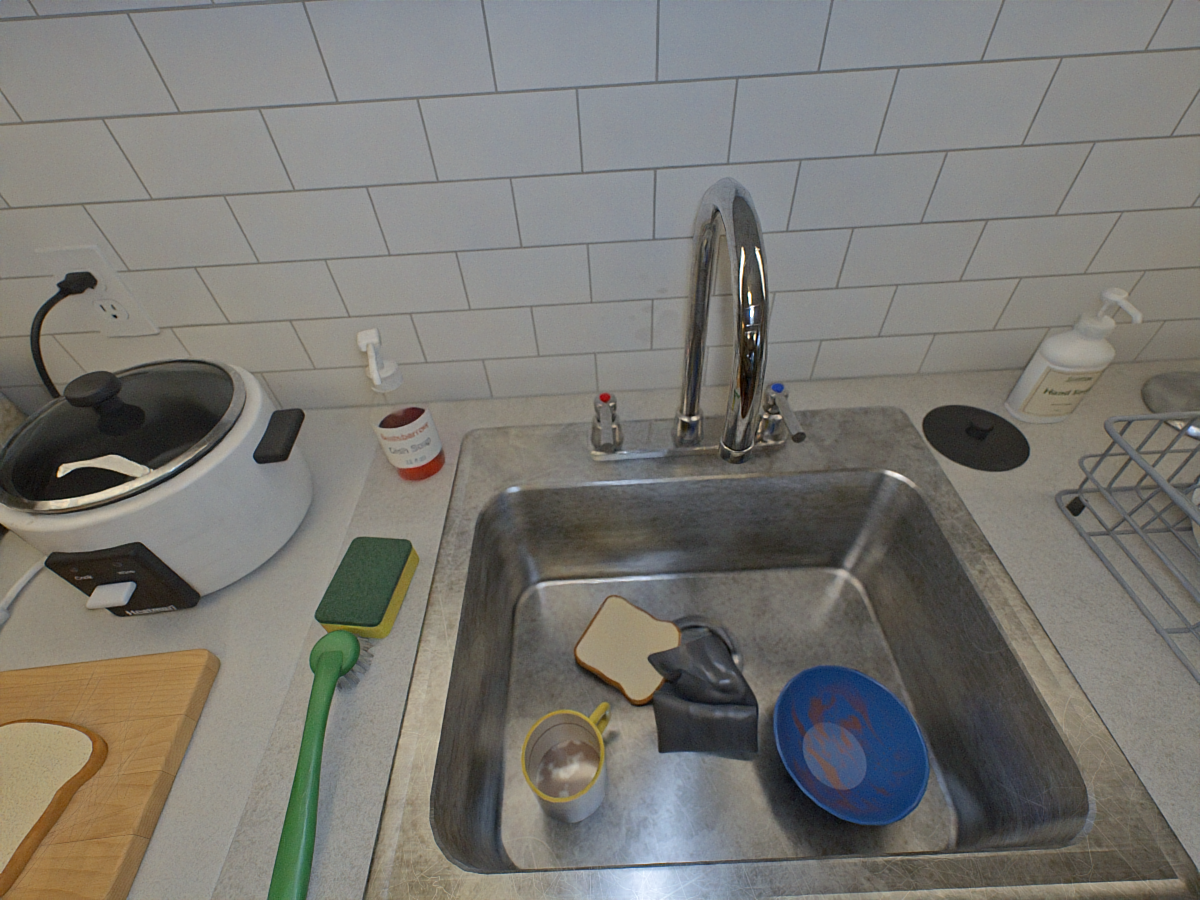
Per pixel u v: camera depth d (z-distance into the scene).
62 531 0.441
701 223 0.462
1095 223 0.613
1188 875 0.366
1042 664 0.470
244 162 0.542
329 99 0.506
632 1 0.462
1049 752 0.444
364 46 0.478
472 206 0.579
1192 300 0.688
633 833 0.558
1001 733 0.496
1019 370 0.752
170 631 0.535
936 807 0.561
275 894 0.371
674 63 0.494
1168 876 0.368
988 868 0.375
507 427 0.715
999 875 0.372
